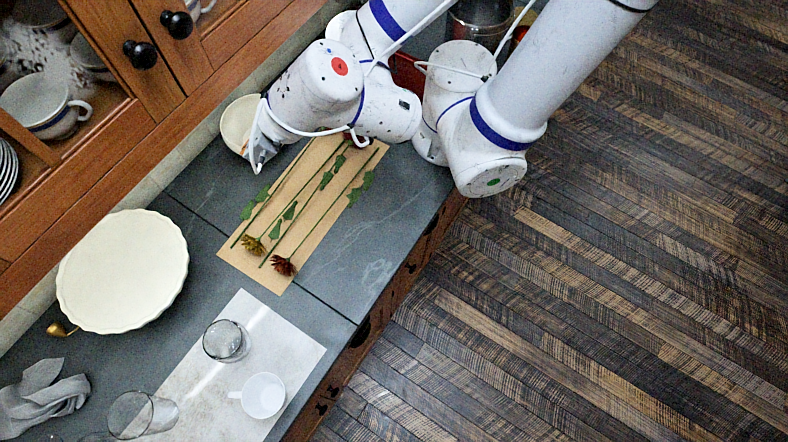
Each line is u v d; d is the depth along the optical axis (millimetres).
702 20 2749
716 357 1867
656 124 2392
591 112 2420
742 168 2279
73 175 527
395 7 724
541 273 2022
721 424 1754
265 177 1171
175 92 598
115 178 585
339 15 803
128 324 889
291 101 660
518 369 1842
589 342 1891
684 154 2311
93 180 556
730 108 2449
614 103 2449
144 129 585
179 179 1166
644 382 1823
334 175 1175
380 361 1850
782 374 1838
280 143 817
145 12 497
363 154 1204
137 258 950
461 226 2118
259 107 697
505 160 884
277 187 1135
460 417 1761
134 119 562
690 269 2037
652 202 2186
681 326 1924
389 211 1133
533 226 2122
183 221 1114
